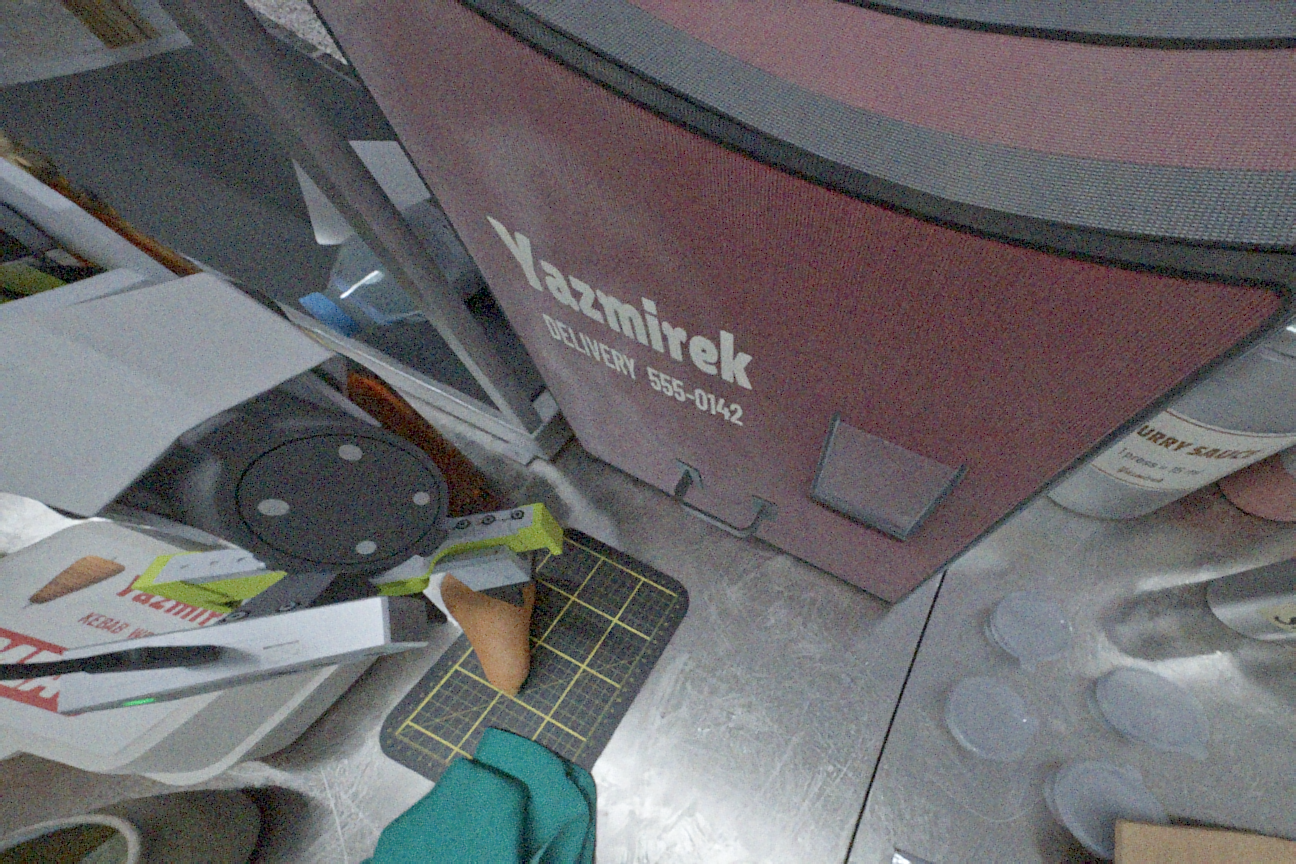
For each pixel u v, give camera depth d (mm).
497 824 308
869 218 152
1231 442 347
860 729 362
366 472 167
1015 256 143
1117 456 391
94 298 142
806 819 335
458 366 447
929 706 372
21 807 338
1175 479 387
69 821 285
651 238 200
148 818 291
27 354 126
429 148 232
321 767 343
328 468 158
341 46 218
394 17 193
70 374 128
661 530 432
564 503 441
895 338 181
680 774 344
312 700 339
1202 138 149
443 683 364
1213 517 457
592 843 321
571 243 226
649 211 191
